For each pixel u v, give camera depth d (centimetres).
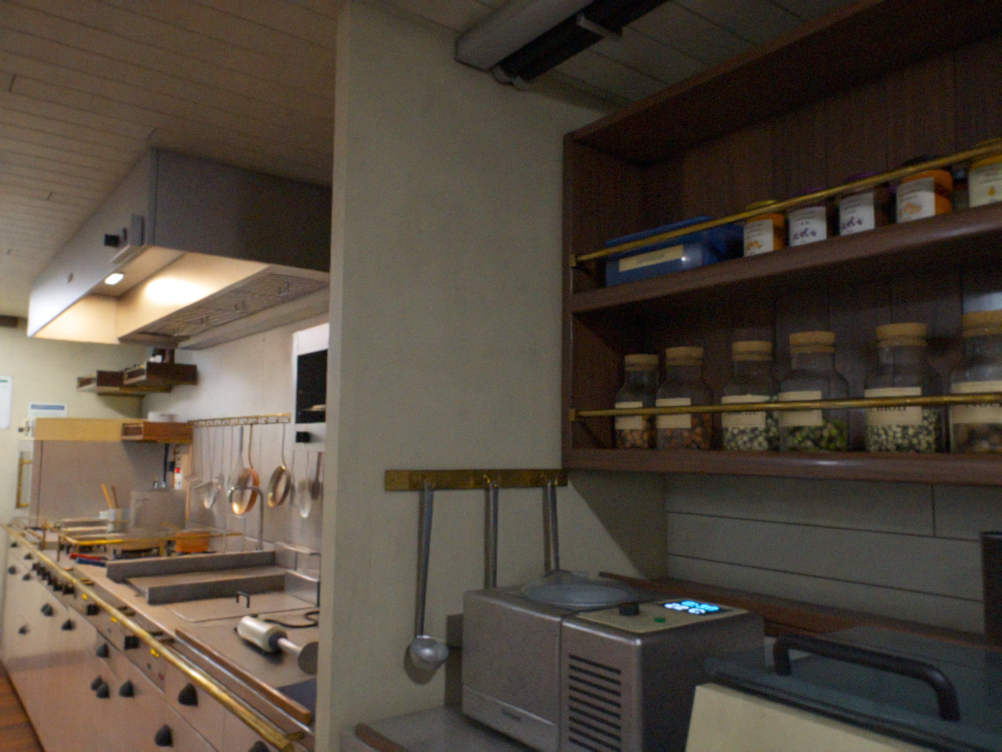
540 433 157.2
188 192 211.3
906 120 130.1
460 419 145.7
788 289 140.3
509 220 155.7
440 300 144.6
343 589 129.5
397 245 139.7
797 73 133.6
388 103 140.4
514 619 120.9
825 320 139.1
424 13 141.2
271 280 267.9
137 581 277.3
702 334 160.4
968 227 100.5
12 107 183.8
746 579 161.3
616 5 130.0
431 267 143.8
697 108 147.4
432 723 130.4
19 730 381.6
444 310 145.0
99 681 255.6
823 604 147.9
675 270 144.4
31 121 191.5
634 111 149.8
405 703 135.2
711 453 130.0
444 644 135.7
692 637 107.4
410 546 137.6
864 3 114.4
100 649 253.1
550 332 160.5
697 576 171.2
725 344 155.7
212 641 191.4
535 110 161.7
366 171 136.8
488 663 125.5
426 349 142.1
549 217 162.3
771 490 157.2
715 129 156.9
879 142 133.4
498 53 146.3
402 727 128.4
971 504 128.1
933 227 103.9
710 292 143.7
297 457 317.5
